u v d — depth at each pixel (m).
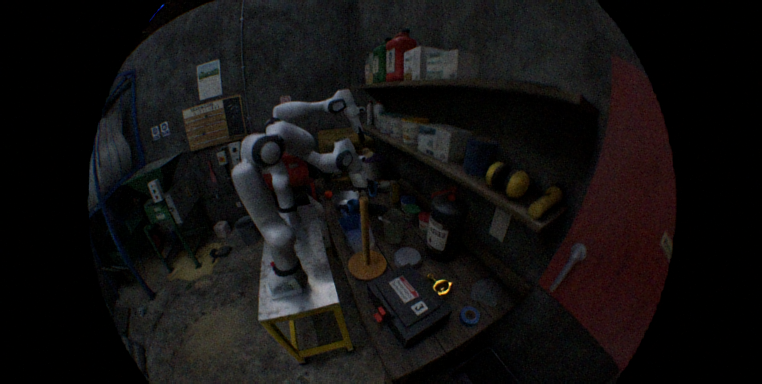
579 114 0.374
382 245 0.975
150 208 1.249
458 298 0.702
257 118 1.978
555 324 0.516
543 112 0.380
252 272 1.775
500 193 0.539
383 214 1.211
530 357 0.611
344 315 1.468
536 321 0.603
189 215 2.048
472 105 0.753
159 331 0.897
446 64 0.597
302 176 2.070
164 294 1.272
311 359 1.129
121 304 0.778
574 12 0.220
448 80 0.546
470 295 0.709
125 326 0.553
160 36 0.786
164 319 1.035
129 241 1.125
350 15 1.744
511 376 0.672
